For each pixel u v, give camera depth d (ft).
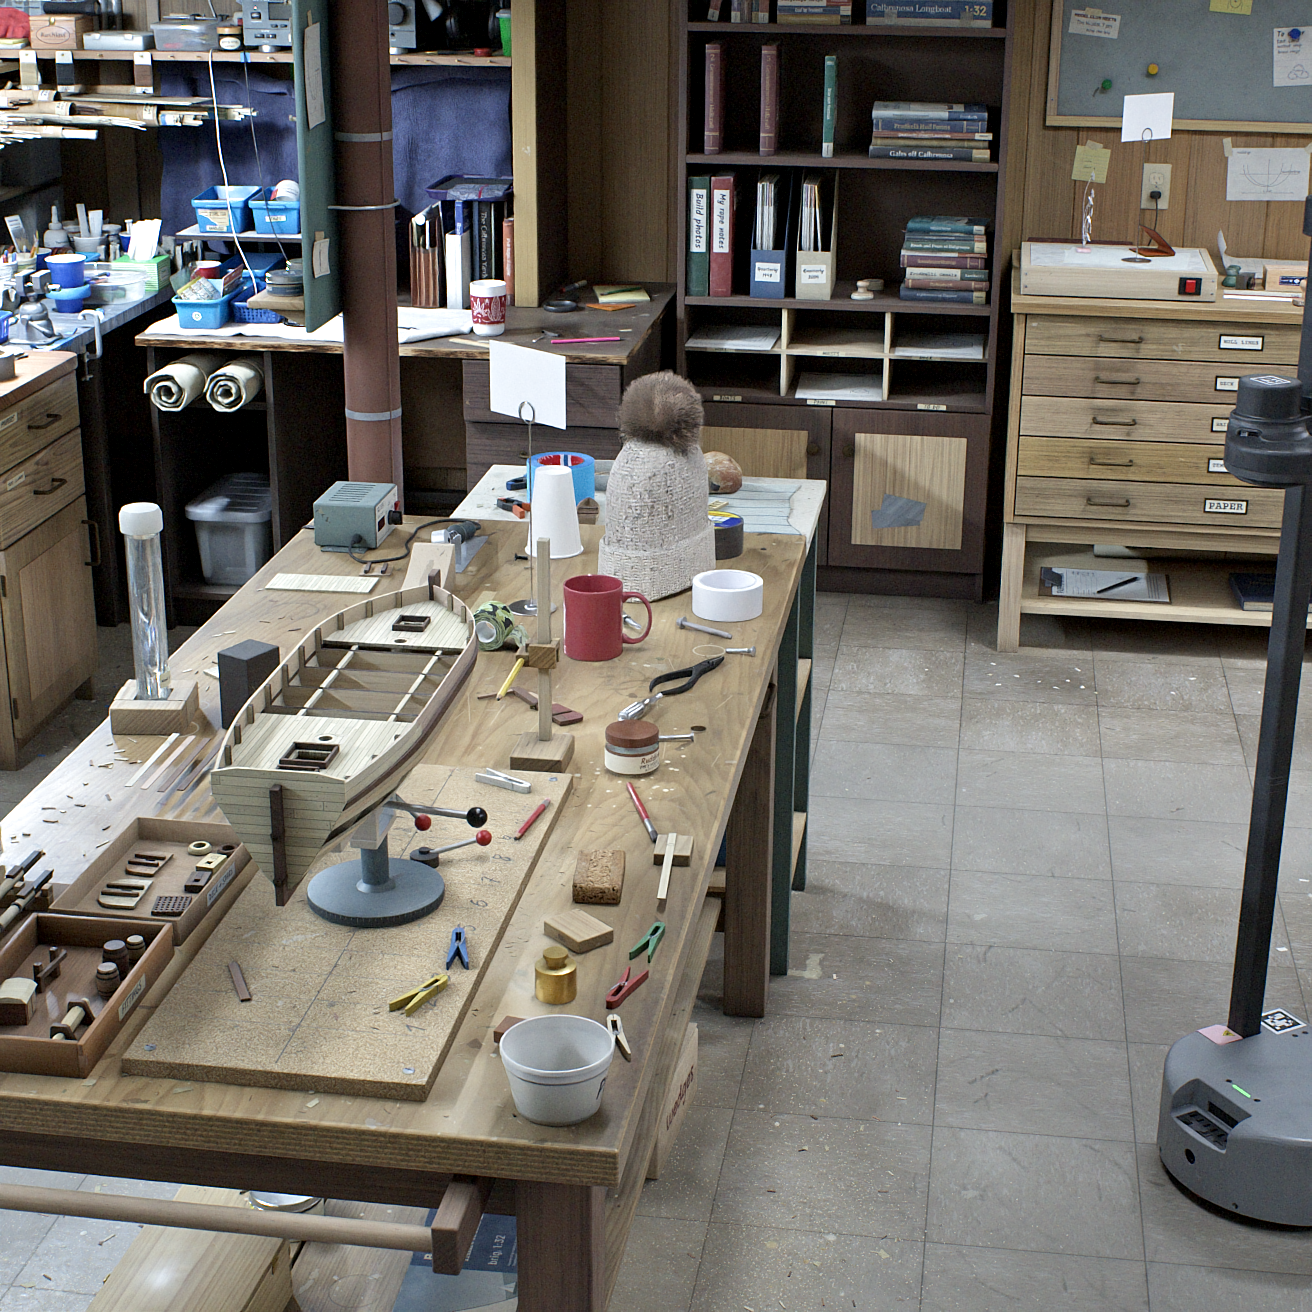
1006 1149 10.975
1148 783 15.257
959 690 16.899
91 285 17.324
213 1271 8.309
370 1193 6.720
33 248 17.528
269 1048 6.591
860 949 12.951
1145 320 16.587
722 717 9.260
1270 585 17.830
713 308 19.278
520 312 18.059
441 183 18.471
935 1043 11.943
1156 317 16.528
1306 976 12.667
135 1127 6.413
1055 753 15.747
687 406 10.563
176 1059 6.526
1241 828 14.569
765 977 12.110
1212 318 16.469
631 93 18.833
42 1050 6.512
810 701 13.252
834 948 12.961
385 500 11.473
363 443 12.040
